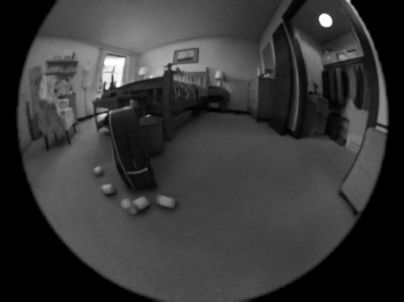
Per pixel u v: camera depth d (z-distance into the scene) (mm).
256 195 331
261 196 314
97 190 160
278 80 1278
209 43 2535
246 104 2711
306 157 472
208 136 1144
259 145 893
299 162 458
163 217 217
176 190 398
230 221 213
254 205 271
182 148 851
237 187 420
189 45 2670
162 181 444
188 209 287
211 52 2598
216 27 1879
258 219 183
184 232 161
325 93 712
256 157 693
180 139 1029
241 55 2425
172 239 117
